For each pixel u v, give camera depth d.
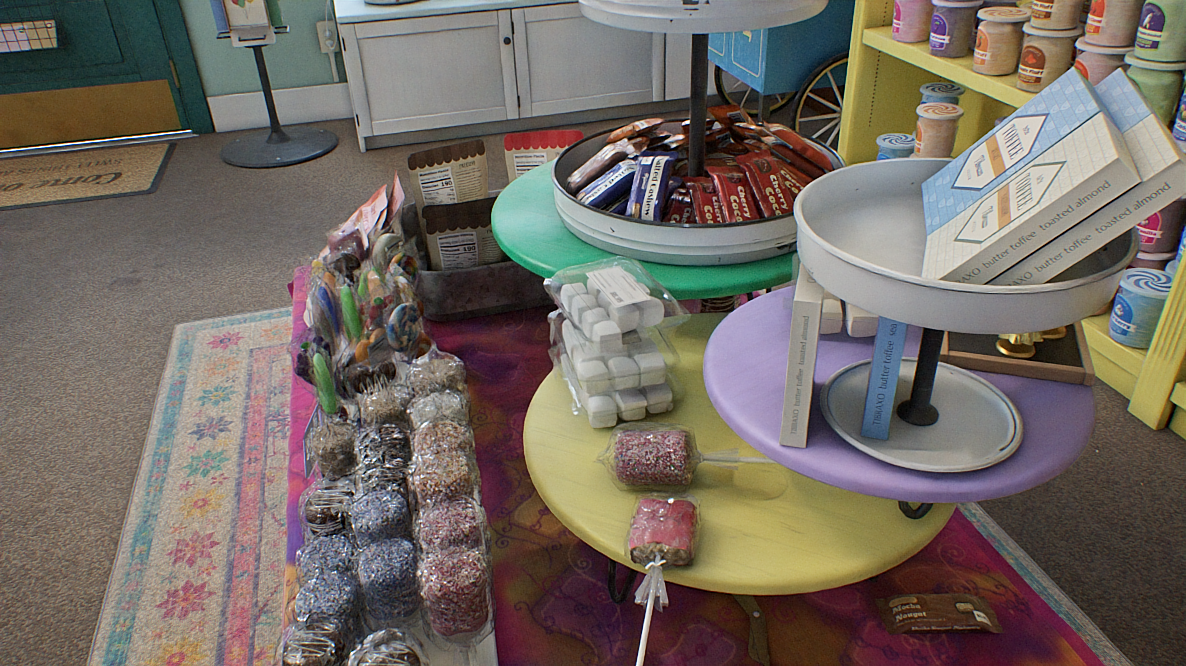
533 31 3.409
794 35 2.842
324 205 3.038
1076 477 1.725
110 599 1.546
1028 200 0.567
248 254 2.727
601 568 1.007
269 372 2.143
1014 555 1.551
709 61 3.653
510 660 0.905
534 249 1.107
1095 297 0.583
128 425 1.991
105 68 3.555
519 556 1.028
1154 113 0.598
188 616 1.506
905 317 0.594
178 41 3.545
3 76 3.478
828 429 0.746
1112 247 0.652
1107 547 1.568
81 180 3.306
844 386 0.793
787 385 0.699
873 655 0.894
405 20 3.260
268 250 2.746
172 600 1.538
